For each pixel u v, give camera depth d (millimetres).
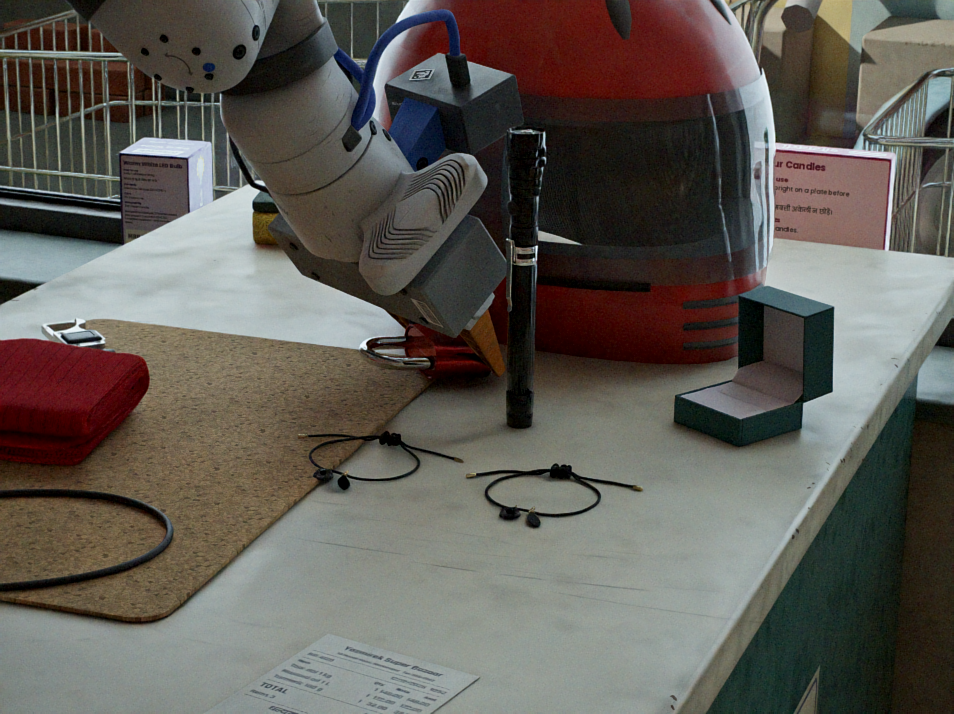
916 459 1701
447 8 1383
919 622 1739
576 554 1088
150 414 1261
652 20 1339
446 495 1159
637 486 1169
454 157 1213
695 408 1255
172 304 1471
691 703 956
